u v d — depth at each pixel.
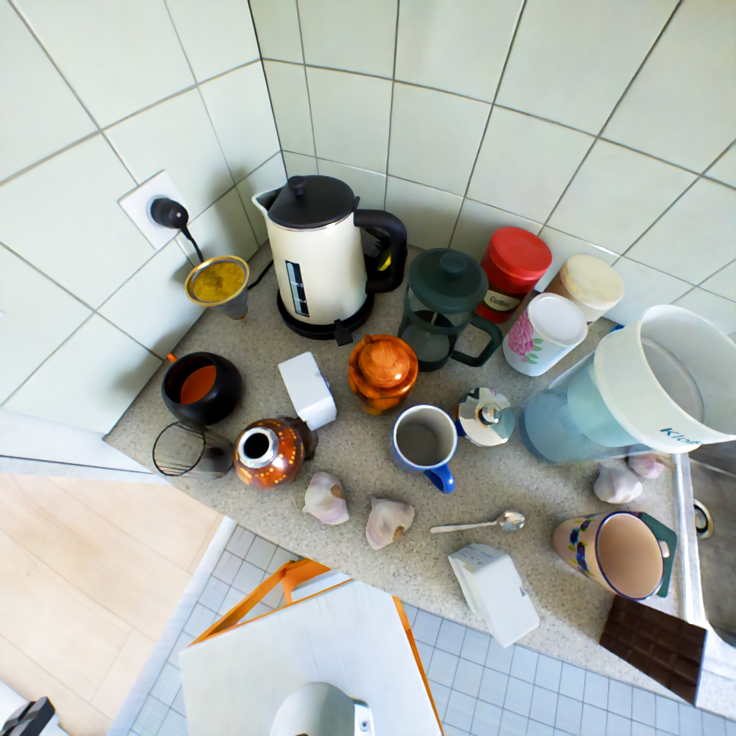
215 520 1.061
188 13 0.273
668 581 0.317
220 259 0.414
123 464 0.429
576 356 0.517
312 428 0.403
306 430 0.416
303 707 0.346
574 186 0.390
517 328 0.434
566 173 0.380
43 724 0.103
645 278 0.458
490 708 0.835
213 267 0.407
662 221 0.374
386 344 0.348
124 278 0.333
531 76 0.304
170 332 0.438
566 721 0.822
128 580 0.924
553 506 0.386
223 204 0.444
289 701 0.365
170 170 0.336
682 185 0.329
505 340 0.482
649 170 0.332
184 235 0.362
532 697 0.854
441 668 0.886
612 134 0.319
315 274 0.377
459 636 0.938
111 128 0.257
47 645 0.800
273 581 0.774
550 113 0.328
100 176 0.266
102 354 0.338
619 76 0.272
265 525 0.349
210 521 1.057
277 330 0.494
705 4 0.208
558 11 0.250
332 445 0.409
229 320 0.496
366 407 0.404
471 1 0.267
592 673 0.893
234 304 0.404
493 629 0.246
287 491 0.373
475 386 0.472
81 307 0.295
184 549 0.998
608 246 0.442
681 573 0.345
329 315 0.451
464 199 0.481
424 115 0.387
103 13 0.212
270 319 0.503
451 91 0.349
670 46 0.238
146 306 0.379
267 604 0.942
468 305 0.316
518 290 0.445
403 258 0.409
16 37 0.174
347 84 0.384
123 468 0.431
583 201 0.402
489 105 0.347
